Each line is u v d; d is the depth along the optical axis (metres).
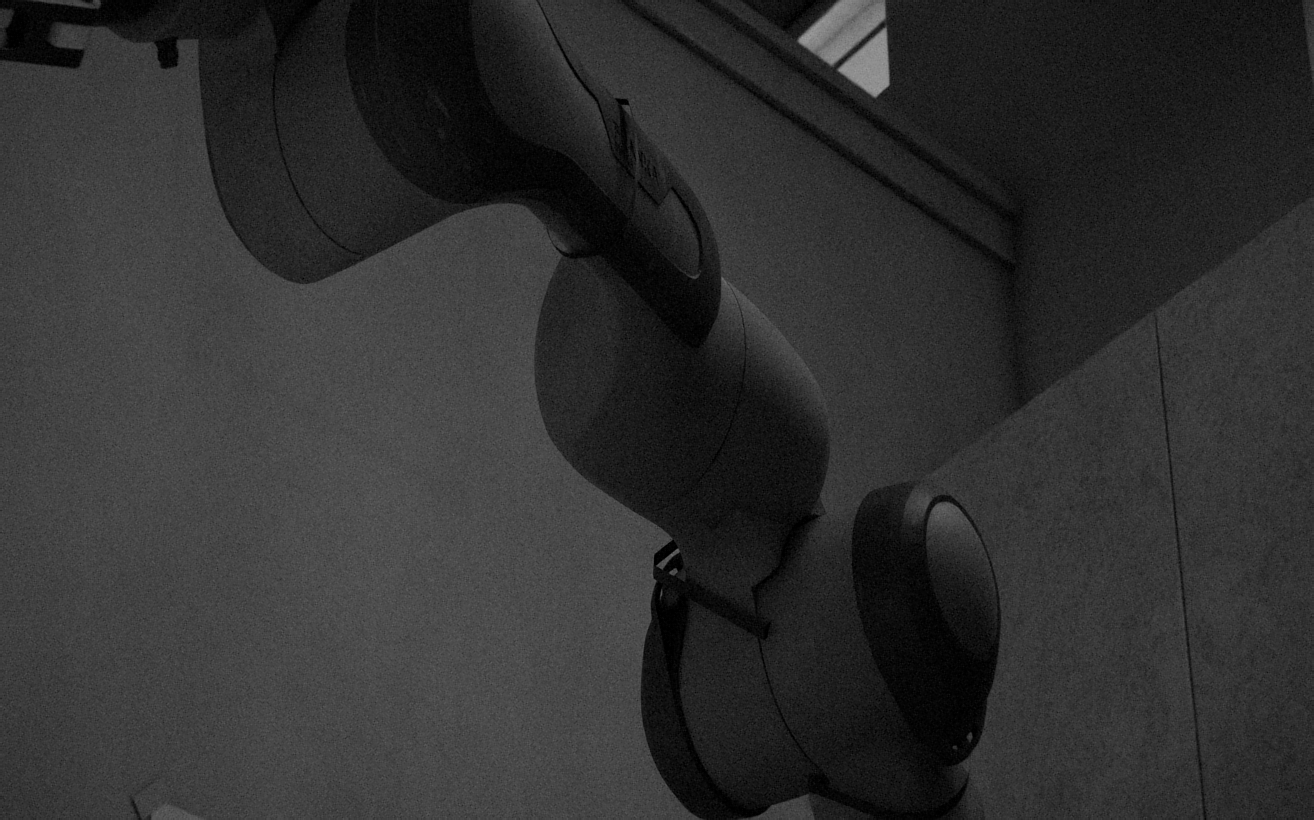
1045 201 3.768
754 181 3.463
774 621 1.546
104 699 2.554
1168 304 3.057
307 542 2.780
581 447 1.493
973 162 3.905
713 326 1.482
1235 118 3.530
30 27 1.189
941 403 3.582
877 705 1.528
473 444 2.983
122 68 2.813
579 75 1.355
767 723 1.554
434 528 2.905
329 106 1.305
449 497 2.934
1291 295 2.920
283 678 2.704
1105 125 3.714
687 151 3.391
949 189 3.723
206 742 2.617
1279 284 2.937
